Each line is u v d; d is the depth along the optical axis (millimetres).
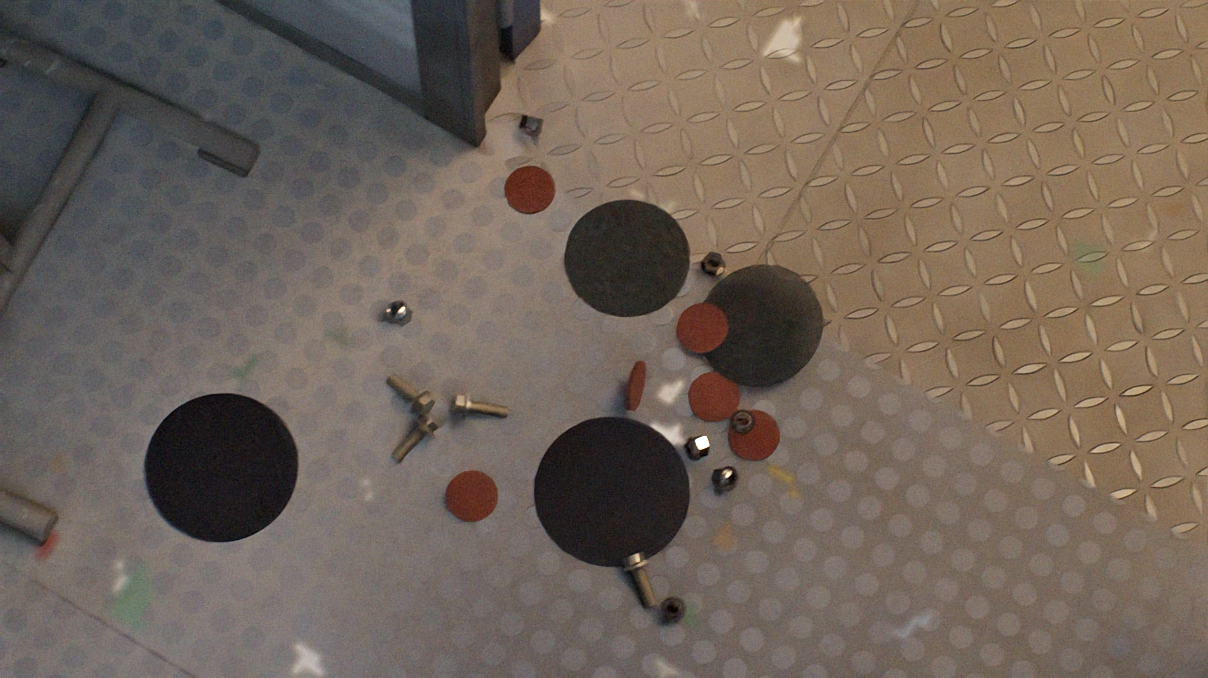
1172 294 2724
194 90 2768
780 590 2622
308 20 2700
